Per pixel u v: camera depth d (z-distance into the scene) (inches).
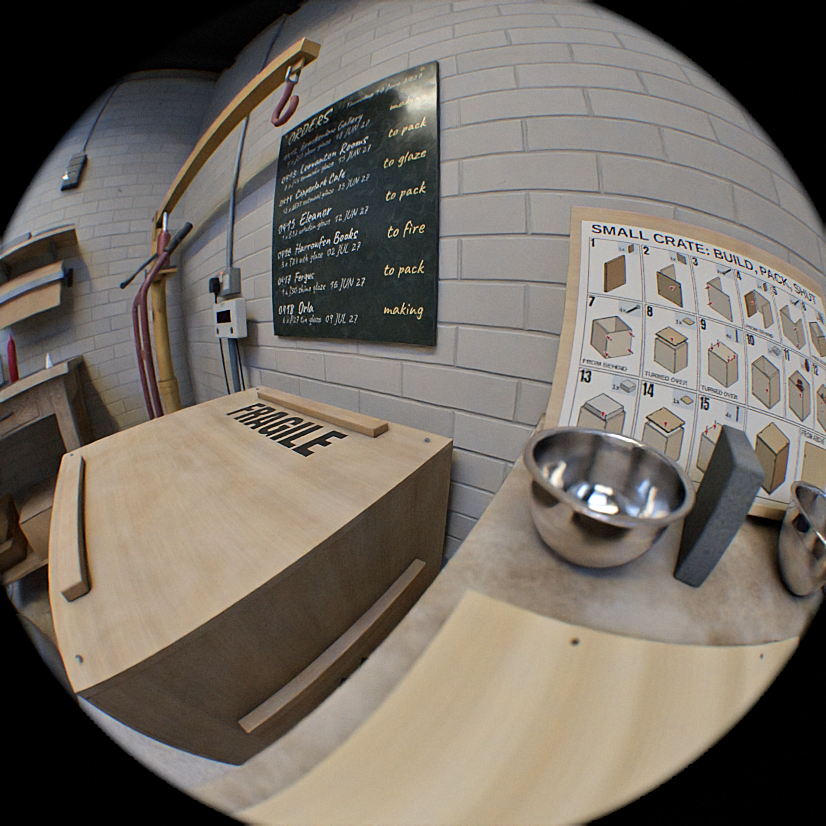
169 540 8.81
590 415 9.92
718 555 3.87
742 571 3.95
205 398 51.12
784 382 5.26
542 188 12.66
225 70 22.89
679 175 7.67
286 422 21.41
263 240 27.03
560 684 2.75
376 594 15.06
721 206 6.80
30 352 18.56
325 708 3.01
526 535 7.39
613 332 9.88
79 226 20.42
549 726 2.09
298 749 2.10
